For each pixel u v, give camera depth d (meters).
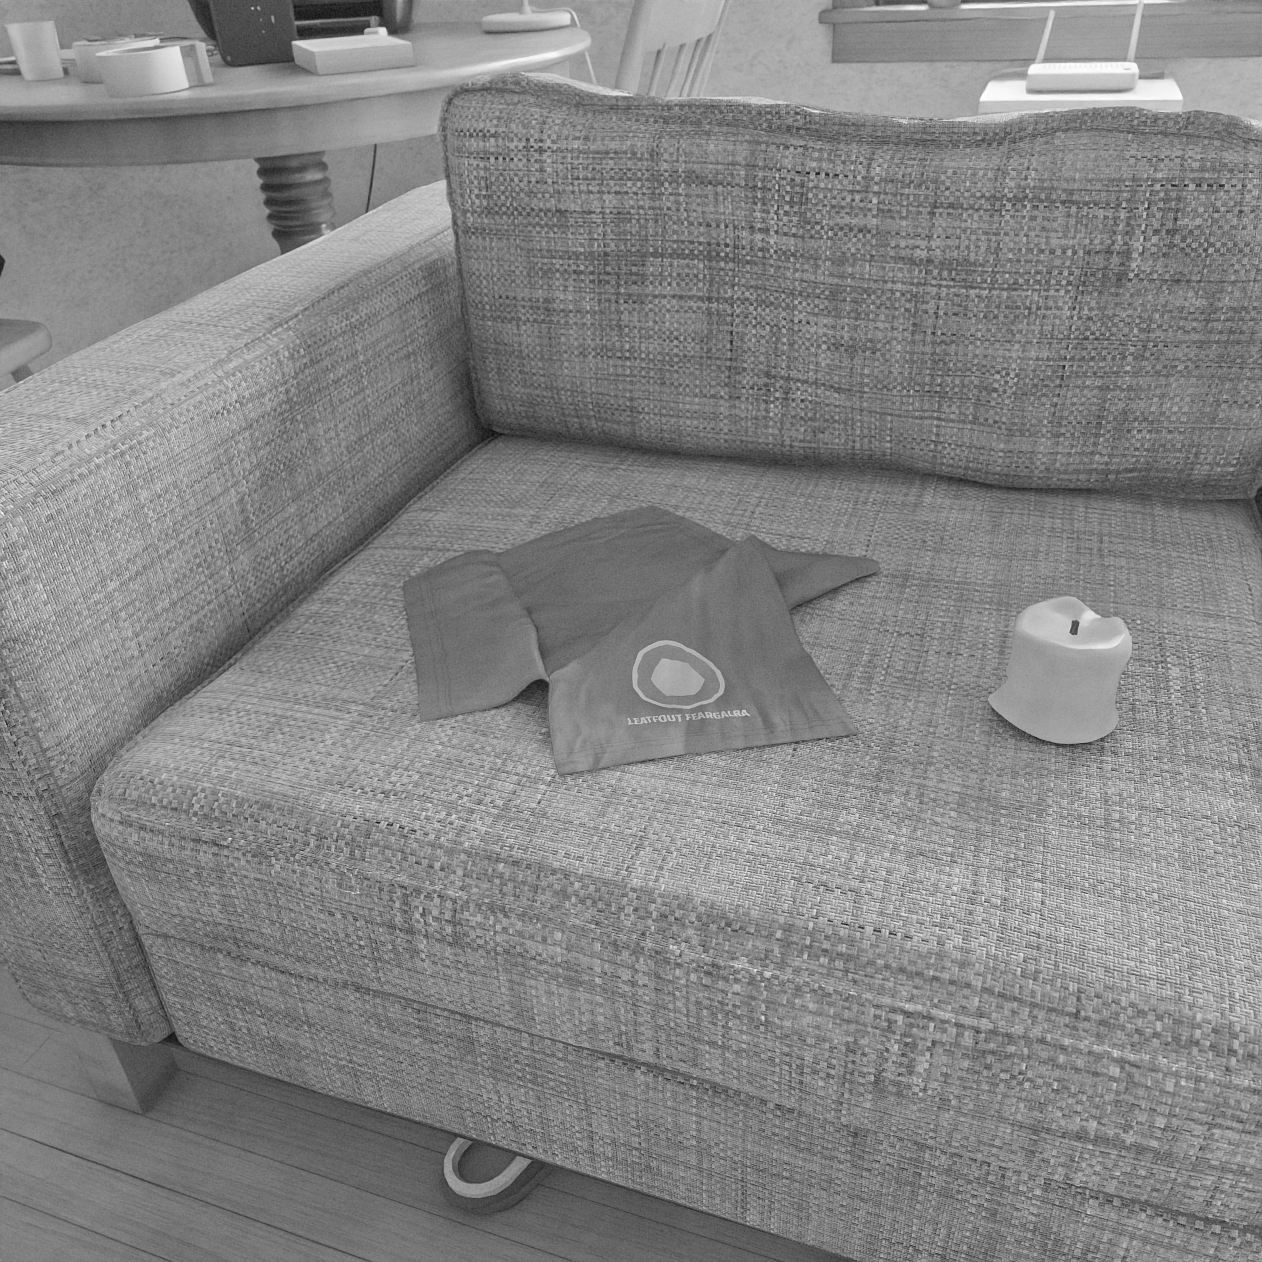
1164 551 0.933
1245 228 0.859
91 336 2.351
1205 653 0.807
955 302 0.950
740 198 0.989
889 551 0.964
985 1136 0.600
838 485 1.074
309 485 0.988
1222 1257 0.619
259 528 0.928
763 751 0.736
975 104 2.289
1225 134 0.859
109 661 0.792
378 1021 0.790
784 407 1.072
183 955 0.837
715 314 1.050
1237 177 0.849
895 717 0.768
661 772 0.718
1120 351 0.935
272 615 0.962
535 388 1.145
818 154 0.956
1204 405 0.945
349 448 1.039
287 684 0.822
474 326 1.134
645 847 0.663
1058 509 1.003
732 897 0.628
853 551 0.969
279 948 0.741
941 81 2.288
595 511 1.031
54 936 0.852
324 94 1.468
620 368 1.102
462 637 0.858
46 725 0.751
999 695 0.756
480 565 0.919
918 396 1.010
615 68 2.488
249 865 0.709
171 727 0.794
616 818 0.685
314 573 1.016
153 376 0.837
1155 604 0.865
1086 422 0.975
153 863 0.737
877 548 0.970
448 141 1.074
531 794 0.708
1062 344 0.943
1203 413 0.949
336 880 0.689
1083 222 0.888
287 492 0.959
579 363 1.107
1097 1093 0.561
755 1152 0.717
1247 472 0.986
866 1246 0.729
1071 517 0.990
